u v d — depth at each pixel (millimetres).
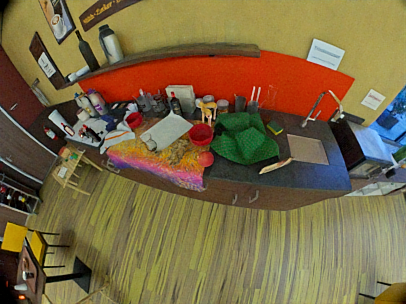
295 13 294
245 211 1215
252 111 675
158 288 732
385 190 806
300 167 519
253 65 562
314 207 1126
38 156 1315
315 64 442
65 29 331
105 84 813
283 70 535
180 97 717
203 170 544
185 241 1057
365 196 1017
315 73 479
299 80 548
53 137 1586
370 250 560
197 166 558
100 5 288
